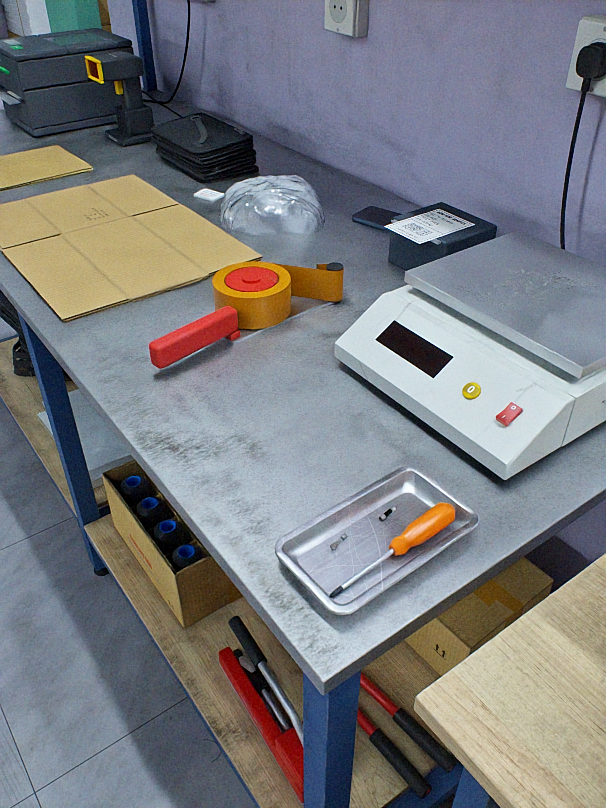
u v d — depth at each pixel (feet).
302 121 5.024
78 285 3.418
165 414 2.645
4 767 4.171
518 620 1.914
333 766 2.387
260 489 2.323
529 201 3.676
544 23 3.246
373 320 2.804
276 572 2.049
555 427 2.310
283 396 2.731
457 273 2.812
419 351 2.626
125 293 3.353
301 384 2.794
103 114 5.569
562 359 2.336
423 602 1.962
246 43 5.237
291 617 1.926
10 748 4.261
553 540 4.475
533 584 3.933
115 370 2.879
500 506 2.255
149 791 4.058
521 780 1.579
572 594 1.981
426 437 2.530
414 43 3.921
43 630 4.921
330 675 1.788
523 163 3.620
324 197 4.376
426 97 3.993
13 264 3.619
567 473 2.376
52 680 4.617
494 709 1.712
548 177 3.529
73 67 5.264
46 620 4.986
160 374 2.855
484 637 3.674
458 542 2.136
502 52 3.483
